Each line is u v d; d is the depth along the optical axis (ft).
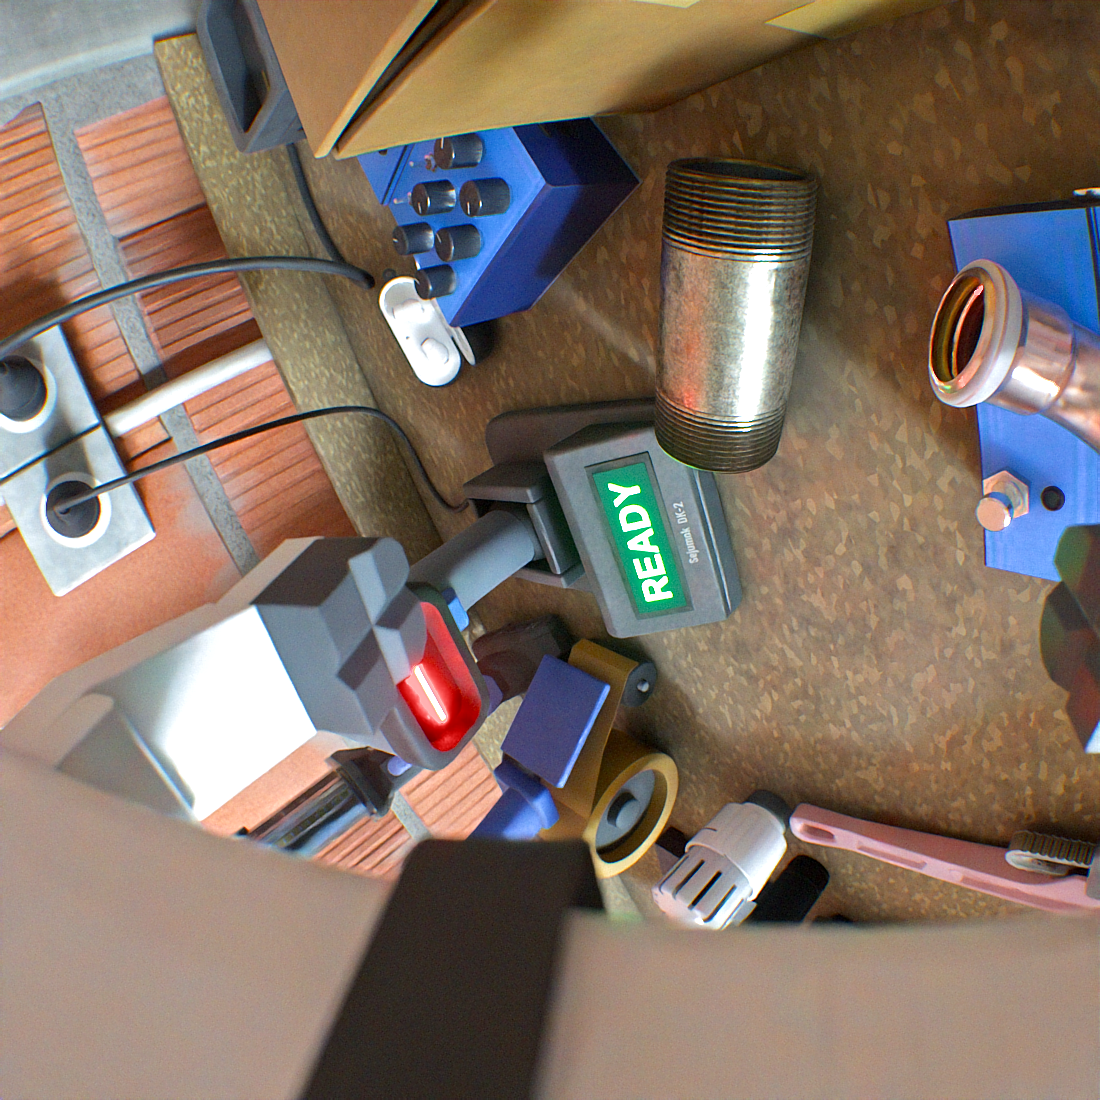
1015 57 0.370
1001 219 0.383
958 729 0.814
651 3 0.322
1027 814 0.777
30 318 1.134
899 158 0.507
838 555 0.835
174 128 1.280
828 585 0.874
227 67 0.935
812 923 1.291
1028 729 0.720
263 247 1.365
